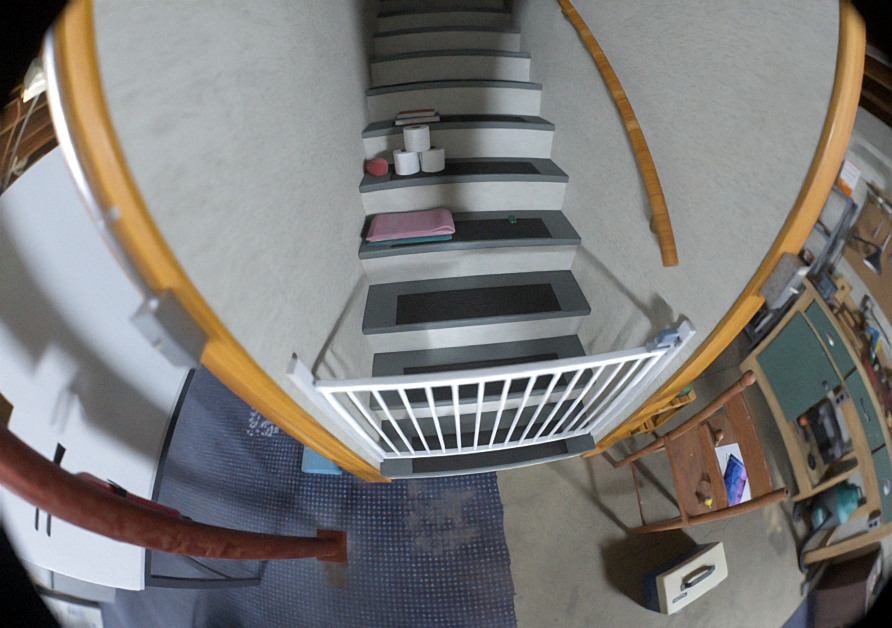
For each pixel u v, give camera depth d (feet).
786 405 3.176
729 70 0.806
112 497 0.521
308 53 1.621
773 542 1.983
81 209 0.794
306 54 1.592
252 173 1.267
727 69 0.817
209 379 4.958
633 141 1.822
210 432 4.136
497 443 3.714
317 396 1.937
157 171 0.581
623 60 1.811
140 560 0.817
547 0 2.560
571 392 3.916
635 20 1.357
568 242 3.714
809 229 0.789
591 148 2.968
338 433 2.366
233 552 1.300
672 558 2.628
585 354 3.913
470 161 4.067
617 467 3.797
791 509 2.223
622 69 1.889
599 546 3.053
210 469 3.634
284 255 1.722
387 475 3.432
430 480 3.919
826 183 0.526
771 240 0.984
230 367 1.246
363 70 3.451
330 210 2.598
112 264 1.303
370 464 3.088
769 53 0.431
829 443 2.051
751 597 1.440
